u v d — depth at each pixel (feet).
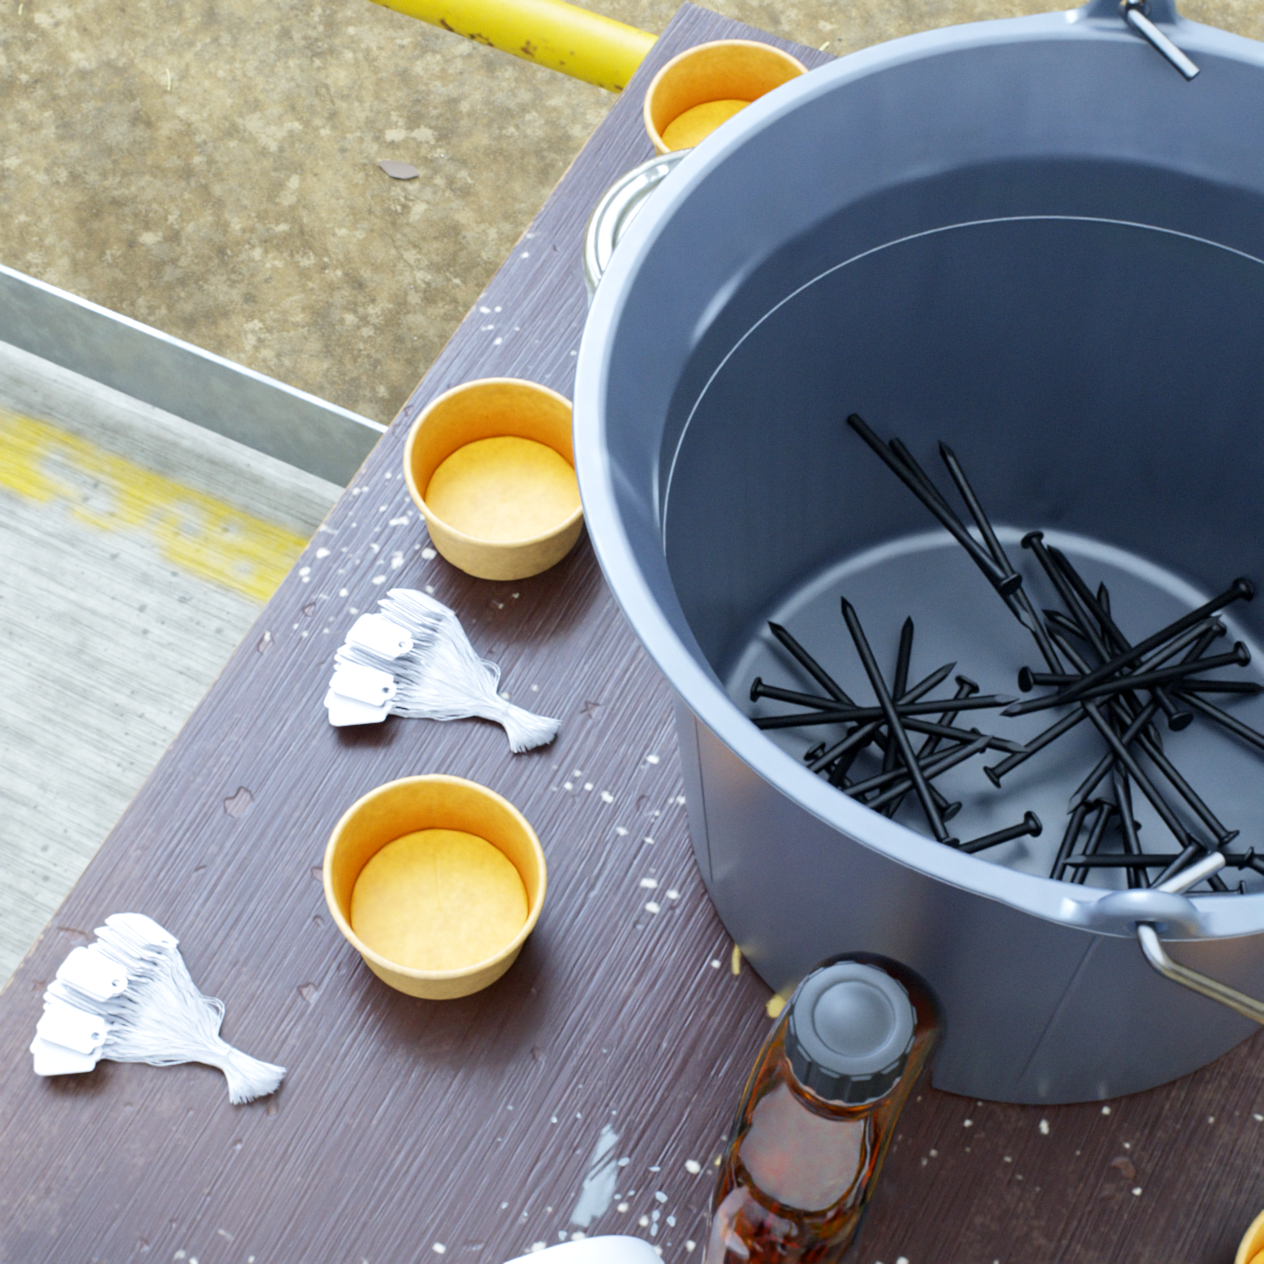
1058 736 2.859
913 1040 1.992
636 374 2.344
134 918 2.782
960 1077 2.636
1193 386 2.811
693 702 2.093
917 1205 2.634
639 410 2.344
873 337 2.749
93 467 6.334
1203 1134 2.679
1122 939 2.197
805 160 2.496
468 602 3.027
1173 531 2.995
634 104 3.465
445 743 2.924
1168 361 2.799
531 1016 2.743
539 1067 2.712
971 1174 2.653
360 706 2.912
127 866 2.834
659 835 2.863
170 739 5.919
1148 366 2.816
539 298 3.279
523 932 2.669
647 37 4.451
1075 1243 2.614
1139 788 2.891
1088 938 2.202
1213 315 2.720
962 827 2.861
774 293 2.571
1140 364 2.818
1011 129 2.569
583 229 3.343
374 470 3.129
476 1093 2.695
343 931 2.672
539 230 3.341
